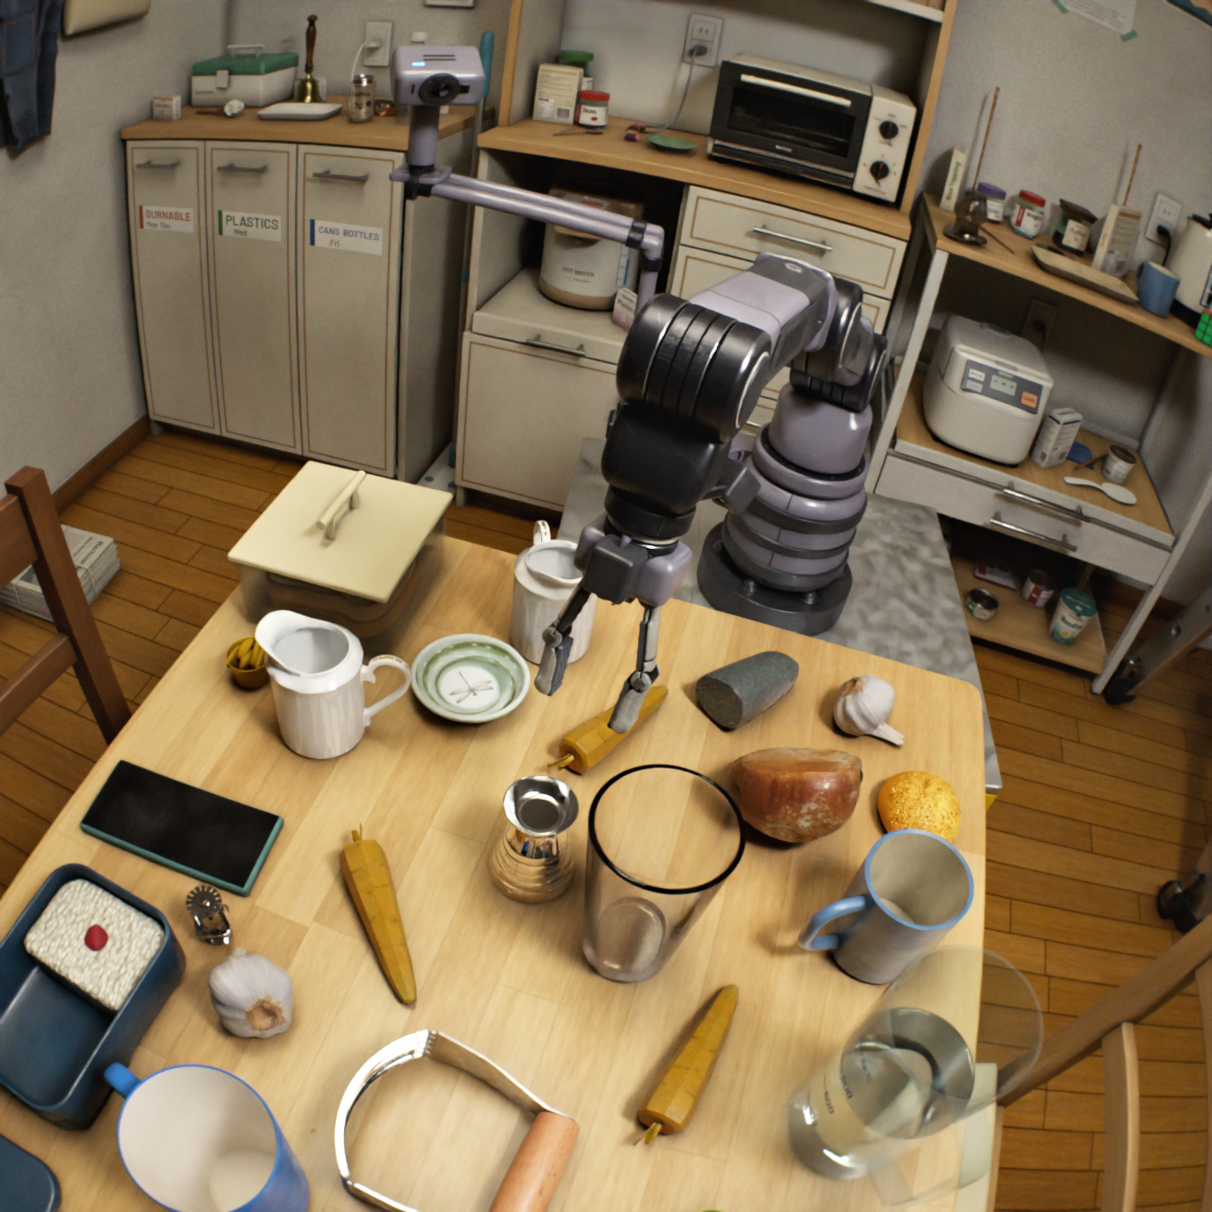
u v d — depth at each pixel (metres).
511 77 1.533
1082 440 1.847
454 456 2.191
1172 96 1.352
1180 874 1.500
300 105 1.724
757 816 0.634
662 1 1.599
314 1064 0.498
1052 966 1.341
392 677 0.756
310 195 1.663
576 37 1.700
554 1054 0.528
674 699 0.775
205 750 0.671
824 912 0.546
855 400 0.972
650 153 1.541
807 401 1.015
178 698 0.705
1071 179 1.582
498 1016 0.544
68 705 1.526
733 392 0.398
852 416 1.000
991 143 1.601
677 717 0.760
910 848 0.594
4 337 1.566
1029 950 1.367
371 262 1.730
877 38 1.521
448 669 0.758
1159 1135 1.057
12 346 1.602
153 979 0.484
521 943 0.588
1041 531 1.684
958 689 0.824
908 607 1.227
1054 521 1.661
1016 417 1.587
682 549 0.480
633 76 1.730
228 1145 0.432
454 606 0.830
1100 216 1.607
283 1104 0.473
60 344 1.761
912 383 1.898
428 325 1.934
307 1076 0.491
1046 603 1.981
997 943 1.378
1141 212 1.421
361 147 1.586
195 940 0.548
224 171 1.666
